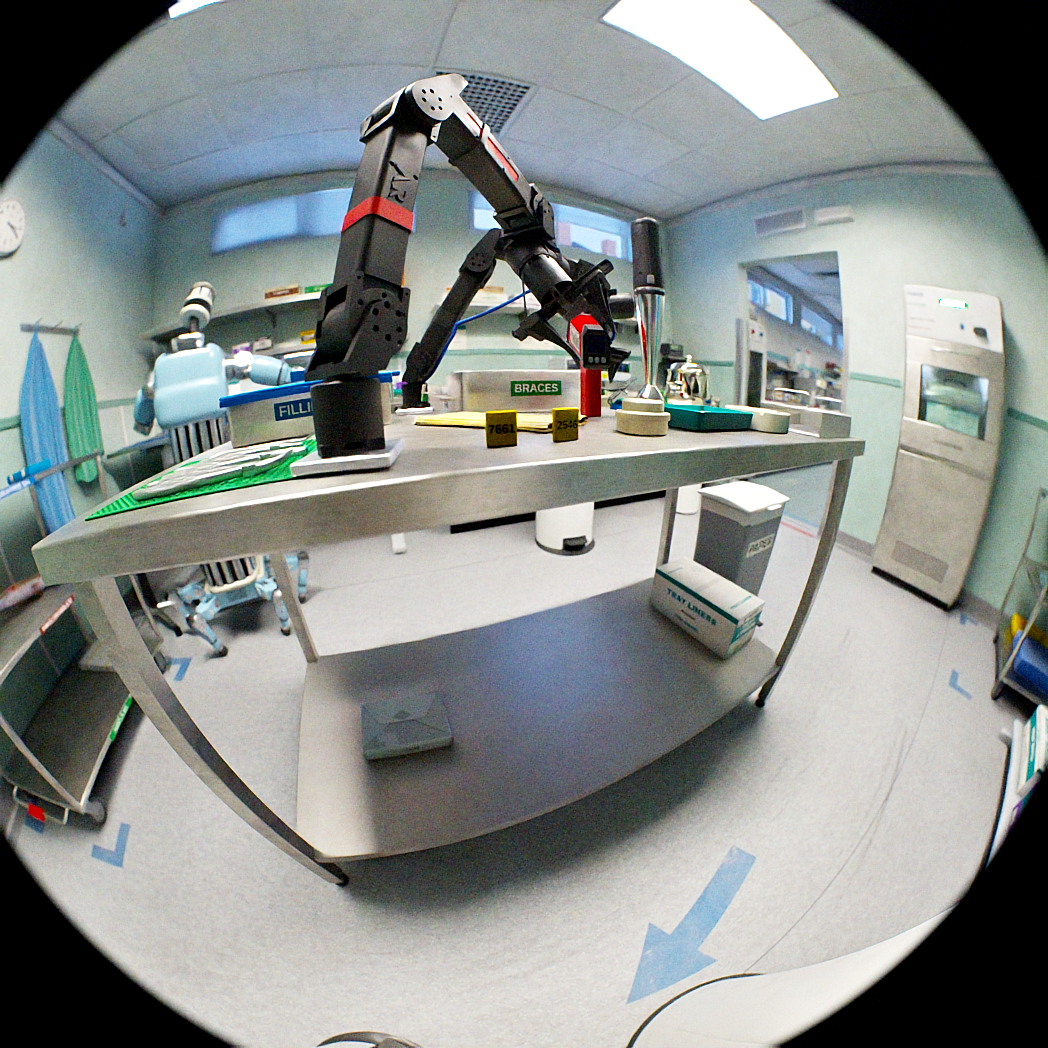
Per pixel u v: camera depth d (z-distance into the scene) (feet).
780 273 10.578
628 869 1.641
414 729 2.282
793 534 6.759
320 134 3.945
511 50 2.439
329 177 5.411
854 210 3.332
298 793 1.714
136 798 1.395
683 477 1.082
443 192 6.595
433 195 6.550
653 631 3.429
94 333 3.027
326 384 0.790
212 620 4.390
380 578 5.897
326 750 2.119
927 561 3.395
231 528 0.653
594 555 6.508
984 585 2.332
